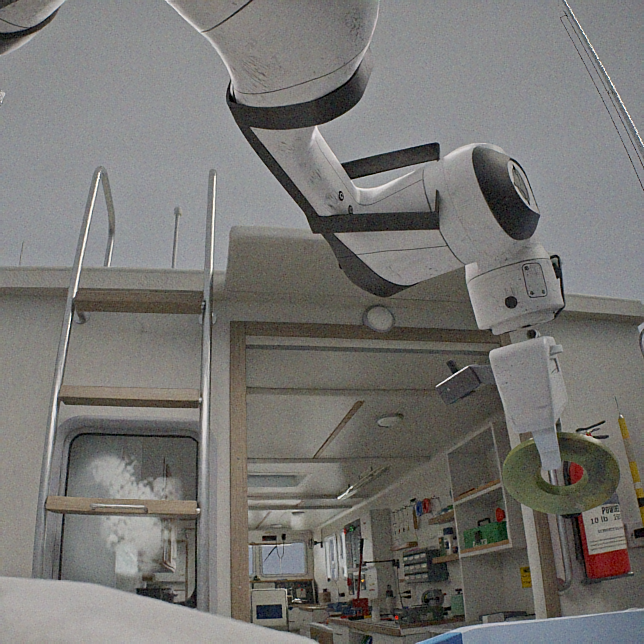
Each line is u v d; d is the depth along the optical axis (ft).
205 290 4.685
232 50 0.909
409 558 11.337
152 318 5.021
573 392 5.198
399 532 13.027
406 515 12.903
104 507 3.546
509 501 7.164
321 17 0.815
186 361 4.858
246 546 4.122
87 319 4.922
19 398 4.498
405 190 1.356
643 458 4.929
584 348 5.487
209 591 3.586
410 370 6.940
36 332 4.811
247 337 5.103
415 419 8.920
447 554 9.899
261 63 0.913
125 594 0.286
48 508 3.618
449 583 10.264
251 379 7.068
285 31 0.834
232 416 4.619
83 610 0.236
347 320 5.261
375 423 9.032
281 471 12.227
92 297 4.456
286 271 4.775
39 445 4.332
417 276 1.455
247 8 0.797
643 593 4.246
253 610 18.190
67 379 4.638
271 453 10.664
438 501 11.107
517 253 1.439
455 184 1.248
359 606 11.661
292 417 8.578
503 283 1.457
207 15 0.833
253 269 4.733
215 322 5.063
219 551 4.122
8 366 4.621
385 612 12.322
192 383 4.766
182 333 4.984
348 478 13.264
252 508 17.068
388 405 8.195
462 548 8.451
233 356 4.885
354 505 17.419
